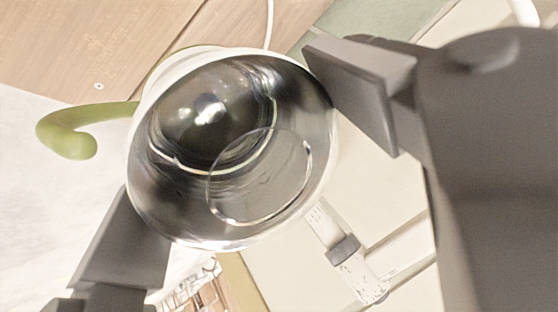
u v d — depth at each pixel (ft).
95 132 3.505
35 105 2.762
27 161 3.202
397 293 0.691
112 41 0.660
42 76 0.621
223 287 15.614
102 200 4.737
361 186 0.825
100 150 3.801
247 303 0.910
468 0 0.811
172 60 0.274
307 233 0.880
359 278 0.508
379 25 0.960
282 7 0.933
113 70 0.719
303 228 0.894
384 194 0.780
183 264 12.546
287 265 0.888
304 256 0.863
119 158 4.179
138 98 0.843
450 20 0.824
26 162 3.204
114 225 0.183
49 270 5.422
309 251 0.858
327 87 0.185
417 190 0.735
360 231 0.787
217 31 0.836
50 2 0.528
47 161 3.381
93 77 0.699
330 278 0.796
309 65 0.196
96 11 0.589
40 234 4.384
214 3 0.755
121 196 0.207
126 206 0.203
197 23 0.770
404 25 0.905
